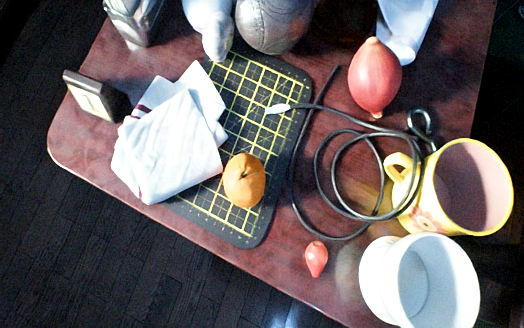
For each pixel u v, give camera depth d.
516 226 1.015
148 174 0.371
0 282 0.986
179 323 0.955
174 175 0.374
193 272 0.989
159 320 0.957
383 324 0.362
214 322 0.955
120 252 1.005
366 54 0.367
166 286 0.980
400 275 0.367
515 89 0.685
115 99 0.405
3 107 1.125
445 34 0.451
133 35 0.425
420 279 0.356
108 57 0.446
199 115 0.404
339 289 0.372
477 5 0.462
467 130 0.417
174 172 0.375
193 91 0.423
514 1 0.719
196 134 0.395
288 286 0.373
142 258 1.000
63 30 1.197
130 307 0.966
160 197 0.372
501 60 0.685
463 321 0.273
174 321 0.956
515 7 0.715
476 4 0.462
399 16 0.443
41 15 1.213
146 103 0.409
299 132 0.418
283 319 0.956
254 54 0.442
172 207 0.393
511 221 1.018
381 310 0.332
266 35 0.375
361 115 0.423
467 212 0.348
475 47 0.445
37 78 1.150
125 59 0.445
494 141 0.857
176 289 0.978
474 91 0.430
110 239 1.014
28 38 1.190
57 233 1.020
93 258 1.001
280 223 0.390
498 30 0.701
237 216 0.390
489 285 0.973
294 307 0.963
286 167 0.404
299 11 0.368
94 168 0.408
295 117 0.419
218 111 0.405
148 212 0.394
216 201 0.394
